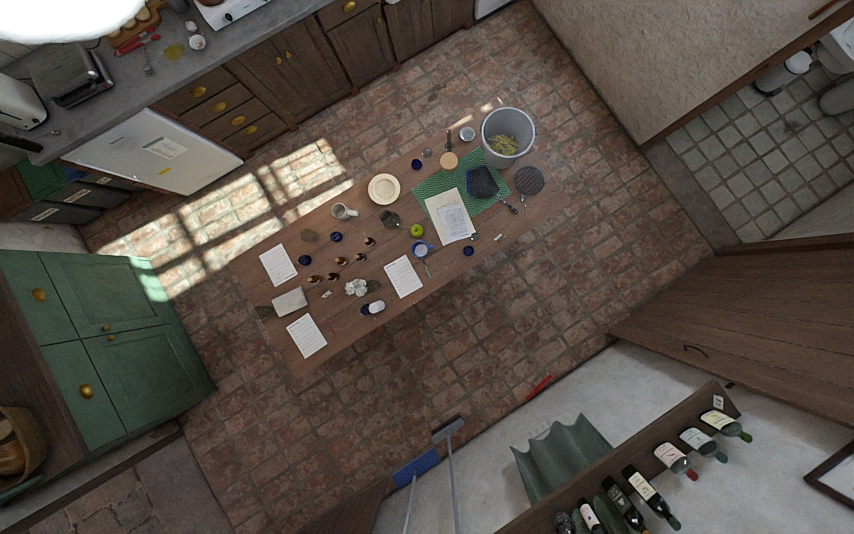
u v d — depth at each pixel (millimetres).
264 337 2374
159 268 2432
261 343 2370
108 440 1575
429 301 2400
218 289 2414
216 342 2371
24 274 1657
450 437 2296
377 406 2318
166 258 2441
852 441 948
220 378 2345
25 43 1613
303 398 2325
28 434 1414
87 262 1986
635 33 2000
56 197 2106
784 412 1161
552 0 2452
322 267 1671
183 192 2381
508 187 1717
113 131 1680
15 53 1625
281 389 2333
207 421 2310
